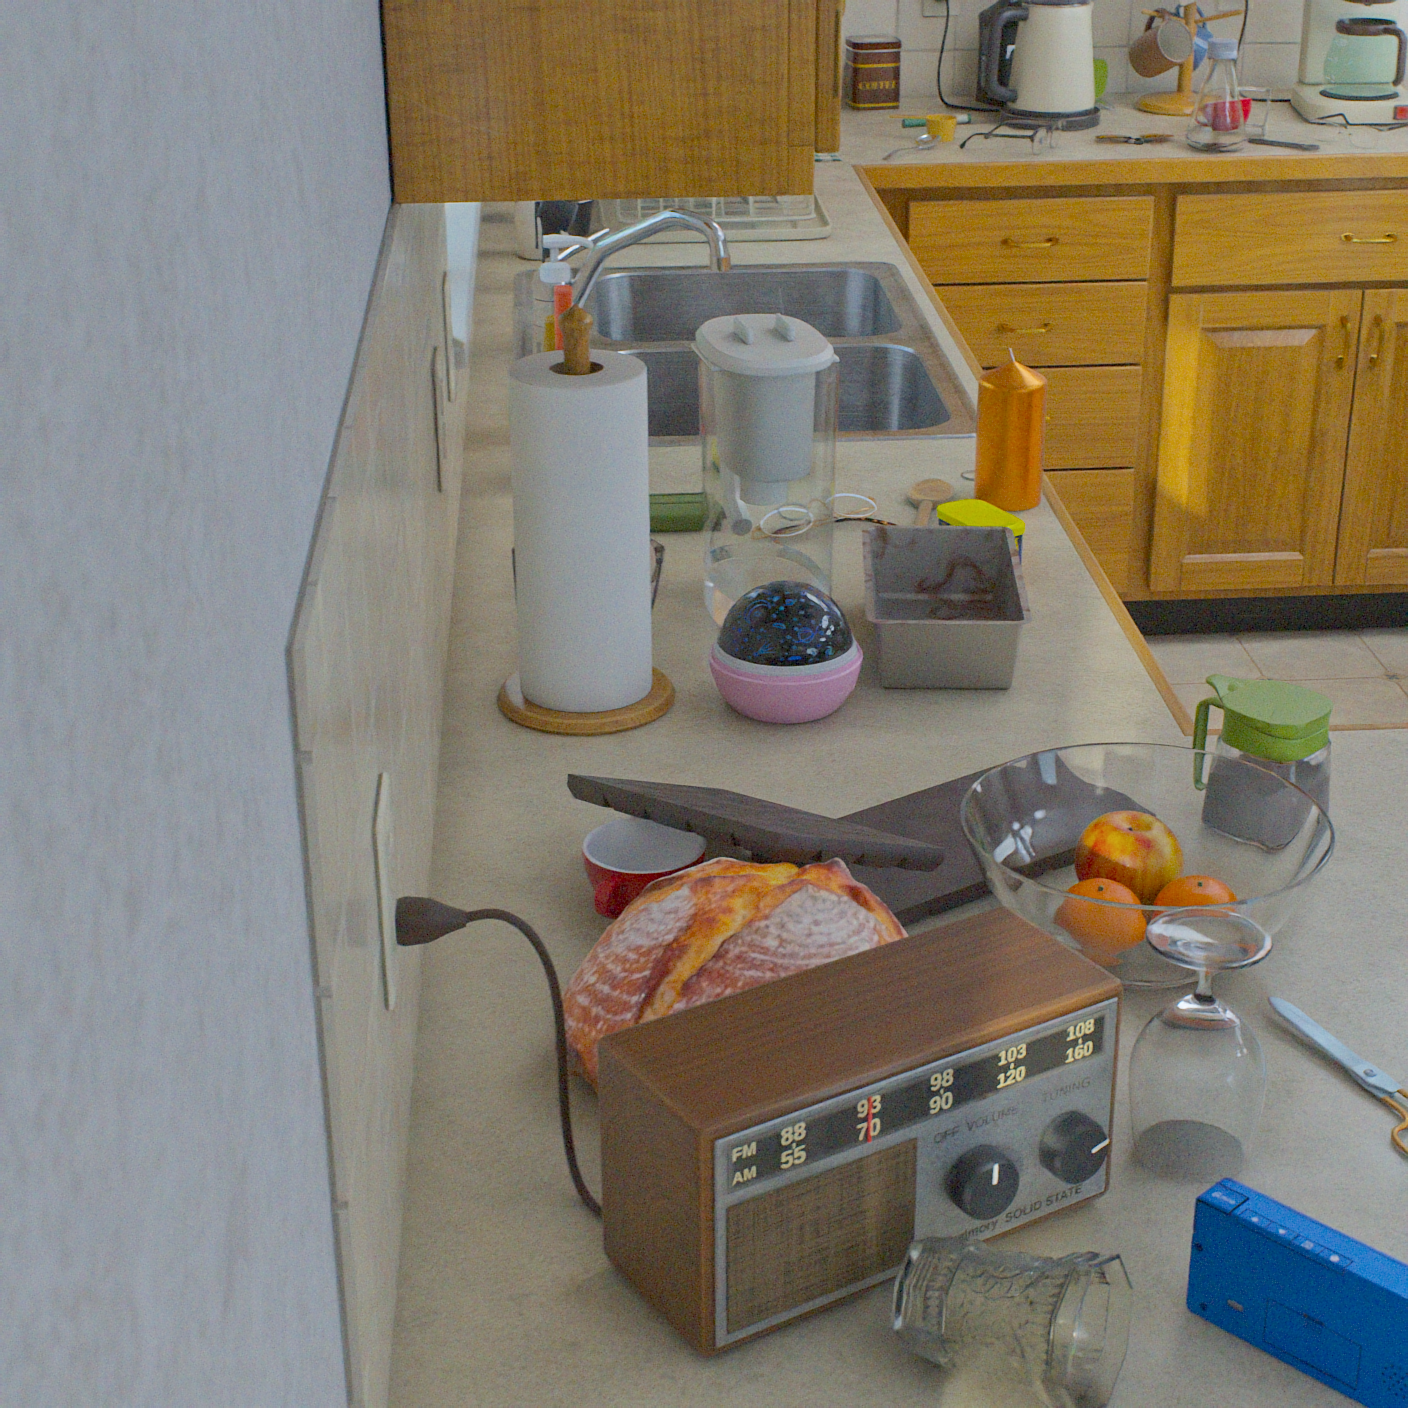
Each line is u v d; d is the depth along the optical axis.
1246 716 1.799
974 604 2.287
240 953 0.828
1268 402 4.345
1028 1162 1.370
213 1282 0.745
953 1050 1.309
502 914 1.358
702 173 1.739
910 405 3.092
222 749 0.801
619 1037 1.313
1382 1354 1.245
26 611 0.516
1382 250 4.243
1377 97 4.386
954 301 4.230
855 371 3.112
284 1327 0.916
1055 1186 1.390
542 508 1.974
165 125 0.727
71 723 0.559
